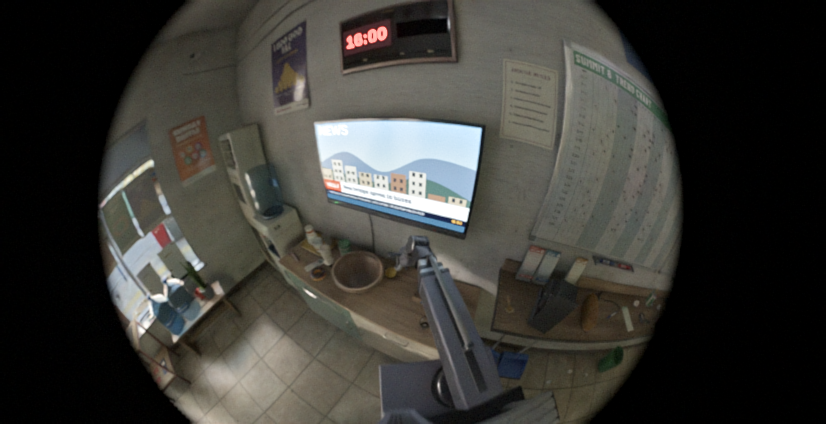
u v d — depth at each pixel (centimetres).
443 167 60.3
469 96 54.5
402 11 42.1
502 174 62.6
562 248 59.8
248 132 115.5
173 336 54.4
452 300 41.3
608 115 25.8
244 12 58.9
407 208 76.3
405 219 79.3
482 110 54.9
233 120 129.7
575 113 35.0
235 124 133.5
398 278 105.1
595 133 32.9
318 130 78.3
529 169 55.8
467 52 45.5
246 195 129.7
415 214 75.8
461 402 21.8
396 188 74.0
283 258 118.4
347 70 66.0
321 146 82.3
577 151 40.6
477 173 55.5
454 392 25.7
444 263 99.5
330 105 83.5
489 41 39.2
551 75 34.3
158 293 65.4
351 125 68.9
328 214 130.0
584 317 41.0
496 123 54.7
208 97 94.0
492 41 38.7
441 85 56.9
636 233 29.2
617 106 20.9
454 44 43.6
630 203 29.8
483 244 81.5
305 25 61.1
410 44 49.8
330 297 93.5
